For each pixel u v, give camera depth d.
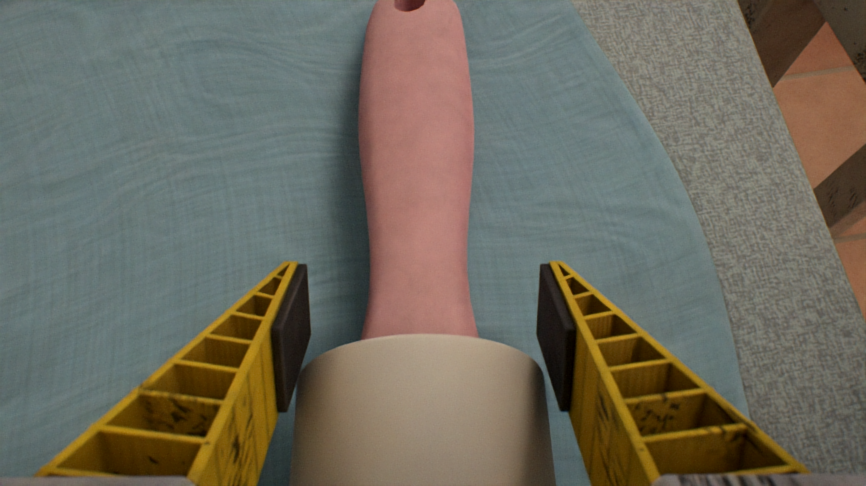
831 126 1.226
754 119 0.215
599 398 0.117
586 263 0.197
